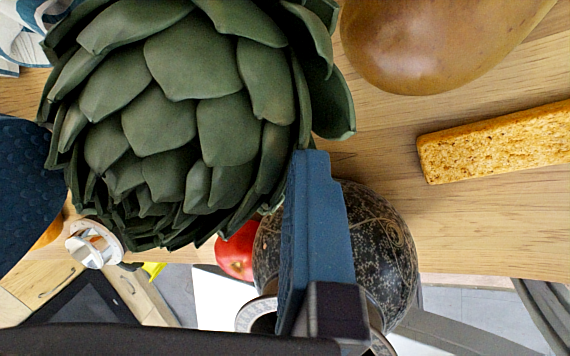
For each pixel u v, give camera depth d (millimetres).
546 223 236
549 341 448
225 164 79
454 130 213
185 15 87
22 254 95
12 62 275
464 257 274
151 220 94
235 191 88
